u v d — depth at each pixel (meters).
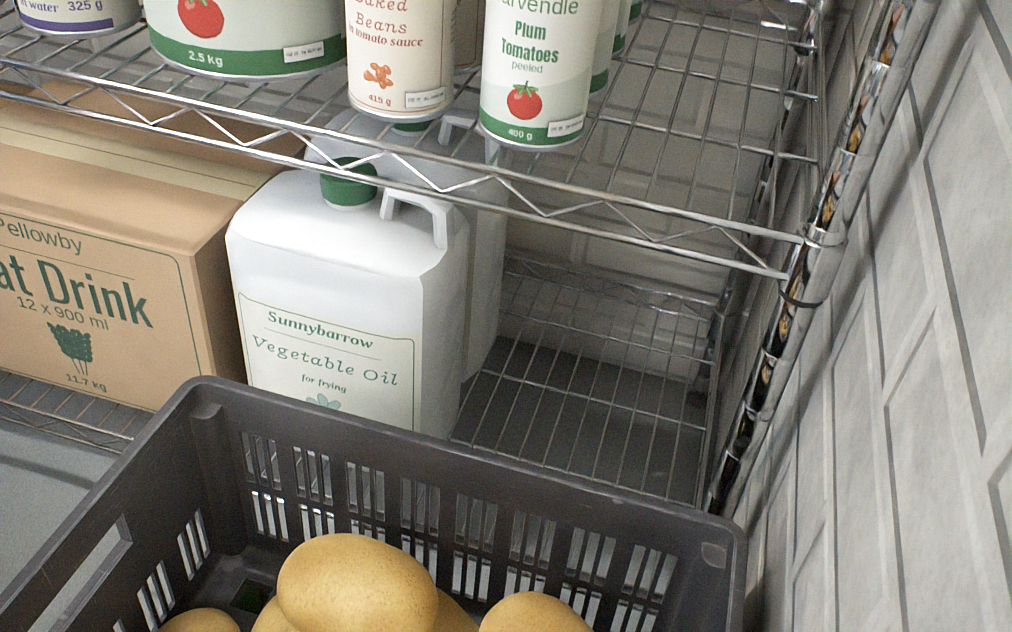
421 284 0.660
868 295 0.490
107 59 1.117
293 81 1.060
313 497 0.648
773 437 0.686
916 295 0.399
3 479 0.955
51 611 0.841
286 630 0.588
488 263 0.835
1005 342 0.287
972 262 0.336
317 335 0.711
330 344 0.713
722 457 0.624
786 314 0.527
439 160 0.528
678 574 0.580
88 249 0.720
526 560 0.622
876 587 0.355
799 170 0.935
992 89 0.363
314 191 0.706
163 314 0.745
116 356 0.799
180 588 0.645
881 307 0.455
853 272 0.544
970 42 0.412
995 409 0.282
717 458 1.038
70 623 0.516
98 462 0.985
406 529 0.636
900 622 0.319
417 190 0.547
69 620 0.518
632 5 0.716
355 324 0.690
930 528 0.312
